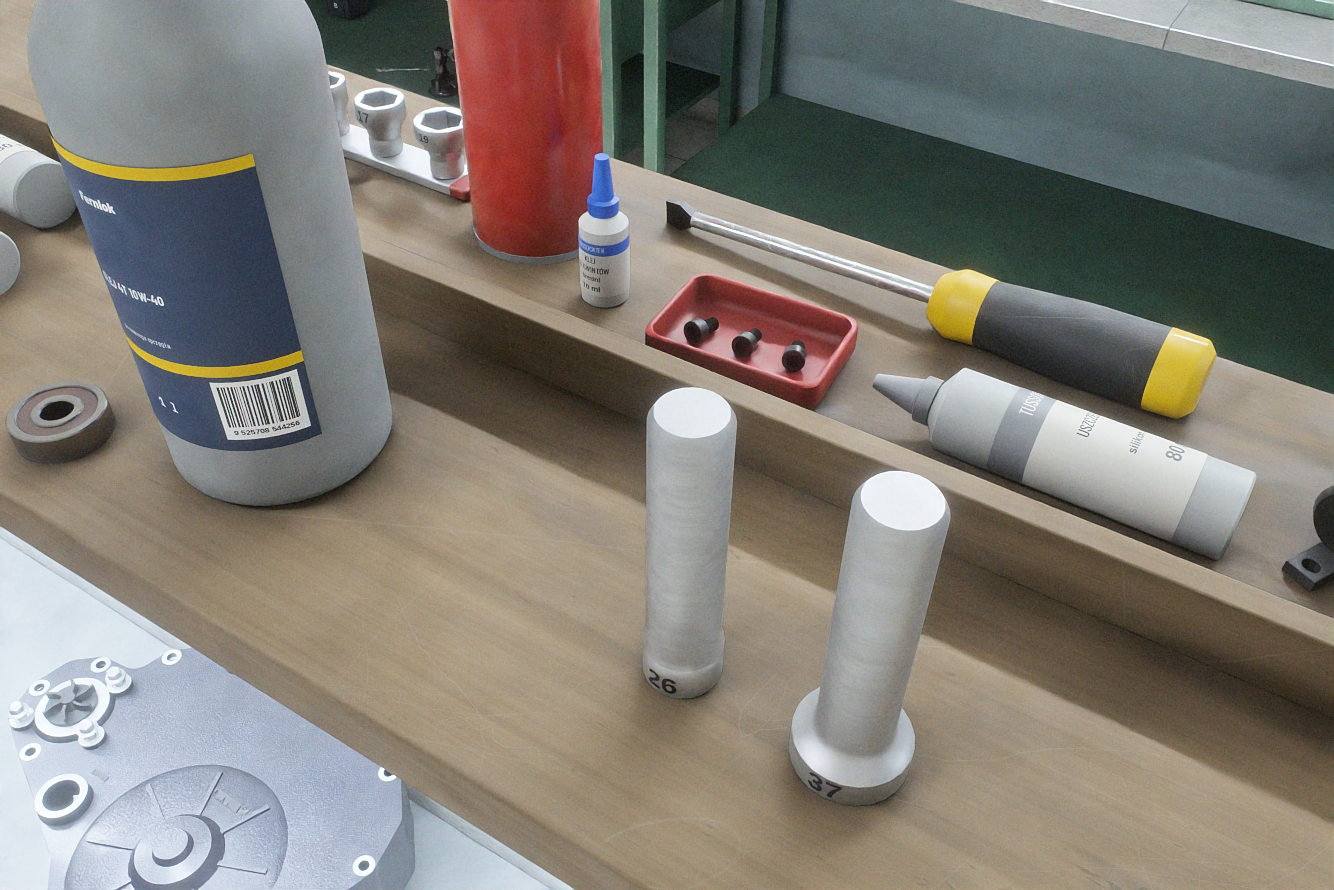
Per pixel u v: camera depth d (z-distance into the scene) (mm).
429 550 414
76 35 315
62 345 499
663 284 541
